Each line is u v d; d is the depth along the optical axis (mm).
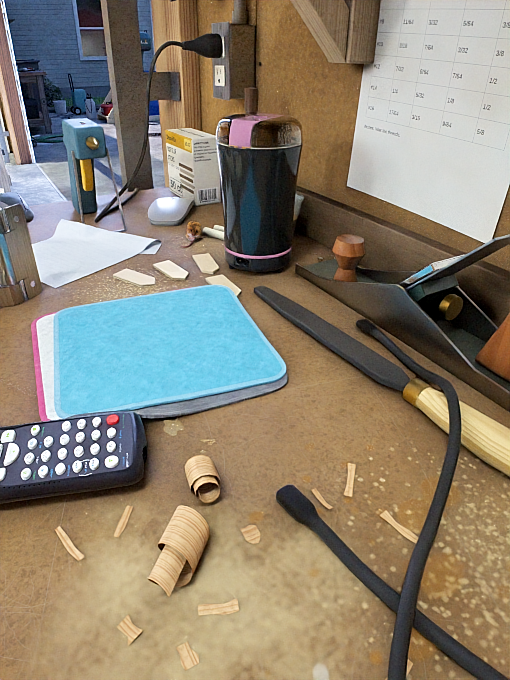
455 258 402
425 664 202
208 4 770
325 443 321
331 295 511
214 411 348
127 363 387
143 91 869
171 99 902
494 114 402
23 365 394
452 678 197
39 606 222
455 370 386
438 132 457
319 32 472
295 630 215
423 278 403
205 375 374
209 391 358
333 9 454
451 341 385
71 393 351
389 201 540
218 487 276
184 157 778
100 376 369
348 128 566
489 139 413
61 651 204
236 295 502
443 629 215
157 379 369
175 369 381
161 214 703
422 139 476
